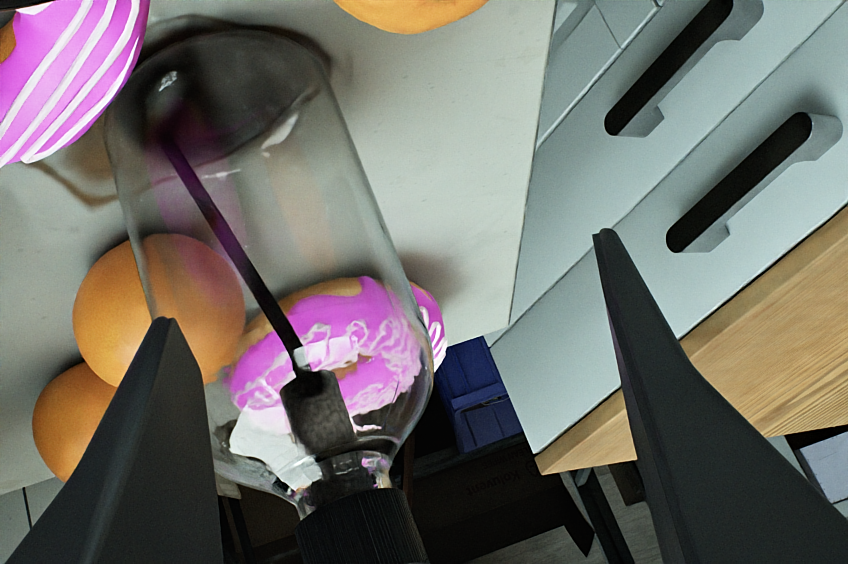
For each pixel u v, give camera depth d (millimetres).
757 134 911
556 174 1107
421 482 3286
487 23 370
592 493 3921
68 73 273
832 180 856
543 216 1123
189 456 150
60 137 292
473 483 3274
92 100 283
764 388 1143
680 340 982
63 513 128
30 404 488
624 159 1032
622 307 131
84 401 444
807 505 103
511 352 1167
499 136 432
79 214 383
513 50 387
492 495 3255
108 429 137
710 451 111
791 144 841
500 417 2922
